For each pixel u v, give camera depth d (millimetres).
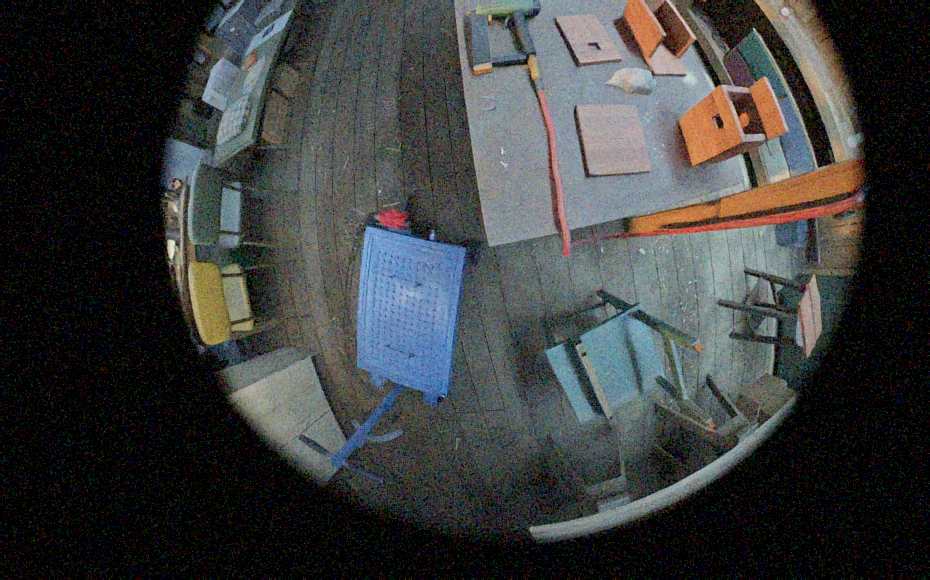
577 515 824
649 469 922
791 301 984
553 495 906
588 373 682
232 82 1129
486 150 580
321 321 1180
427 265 1090
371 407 1065
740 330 1136
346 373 1114
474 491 920
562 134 587
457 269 1083
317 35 1631
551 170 570
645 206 554
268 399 572
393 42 1553
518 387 1130
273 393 625
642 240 1281
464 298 1233
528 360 1164
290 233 1287
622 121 577
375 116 1437
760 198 421
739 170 571
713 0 1523
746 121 440
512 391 1124
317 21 1682
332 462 344
